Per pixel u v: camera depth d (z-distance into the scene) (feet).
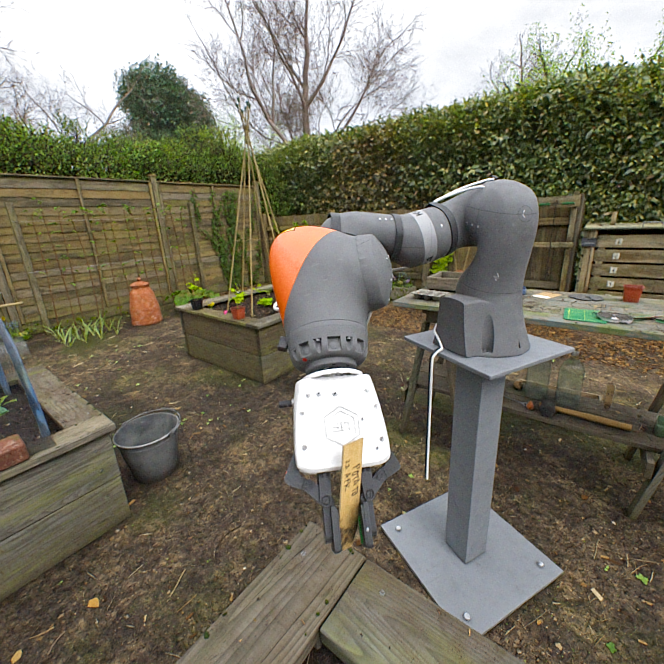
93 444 4.241
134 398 8.009
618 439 4.398
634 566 3.784
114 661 3.178
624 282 11.134
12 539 3.738
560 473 5.172
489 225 2.686
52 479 3.951
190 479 5.393
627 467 5.221
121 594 3.765
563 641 3.164
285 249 1.417
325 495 1.125
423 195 19.234
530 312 4.547
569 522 4.344
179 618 3.496
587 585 3.621
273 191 25.513
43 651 3.278
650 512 4.427
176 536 4.425
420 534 4.243
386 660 1.464
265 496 5.000
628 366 8.491
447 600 3.508
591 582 3.648
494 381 3.255
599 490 4.809
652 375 7.970
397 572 3.842
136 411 7.445
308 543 2.003
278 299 1.418
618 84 13.754
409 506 4.710
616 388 7.461
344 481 1.073
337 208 23.377
